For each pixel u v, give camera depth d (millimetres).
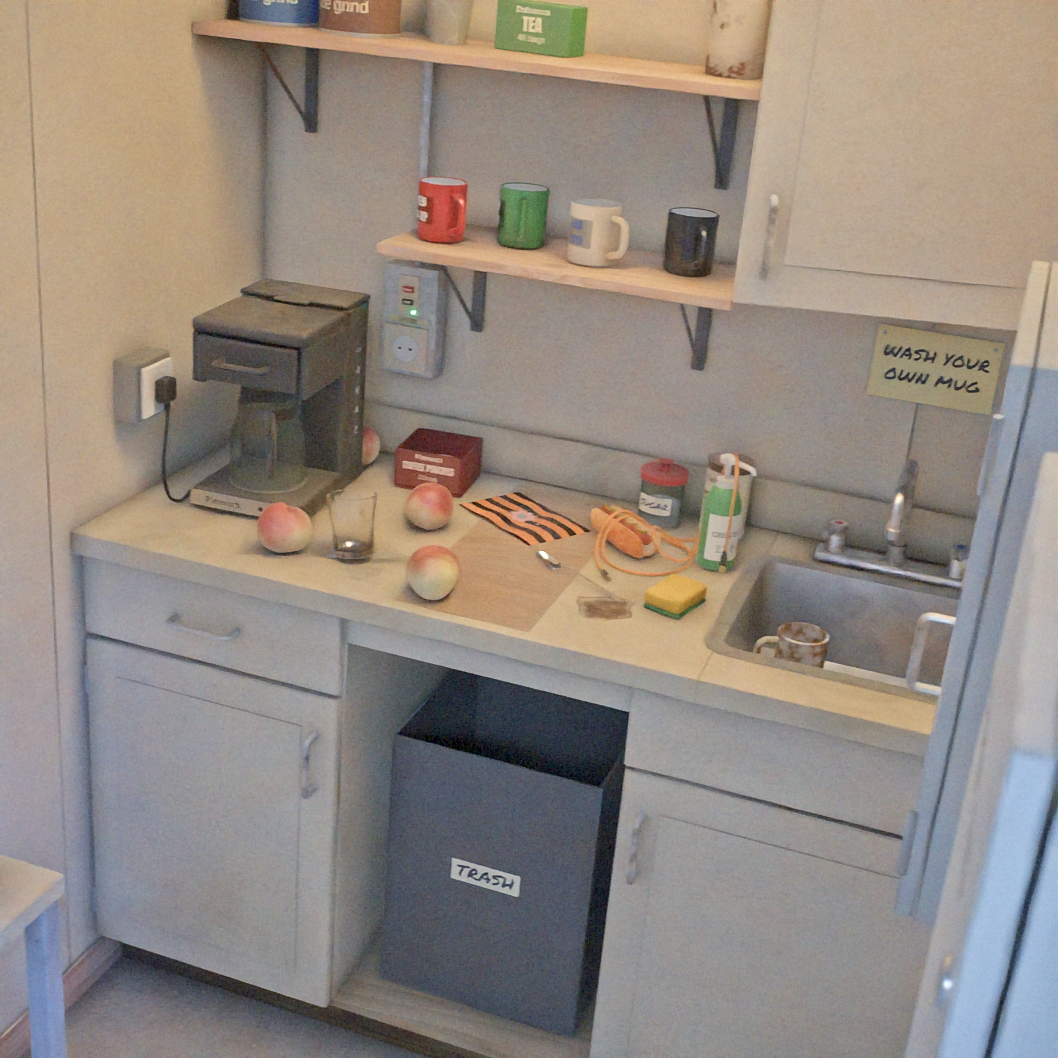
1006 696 643
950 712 1143
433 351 2697
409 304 2668
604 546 2496
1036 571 669
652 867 2243
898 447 2510
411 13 2542
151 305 2474
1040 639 603
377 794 2593
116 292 2371
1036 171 1953
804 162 1979
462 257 2390
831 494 2559
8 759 2352
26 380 2199
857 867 2124
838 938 2173
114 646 2460
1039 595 644
